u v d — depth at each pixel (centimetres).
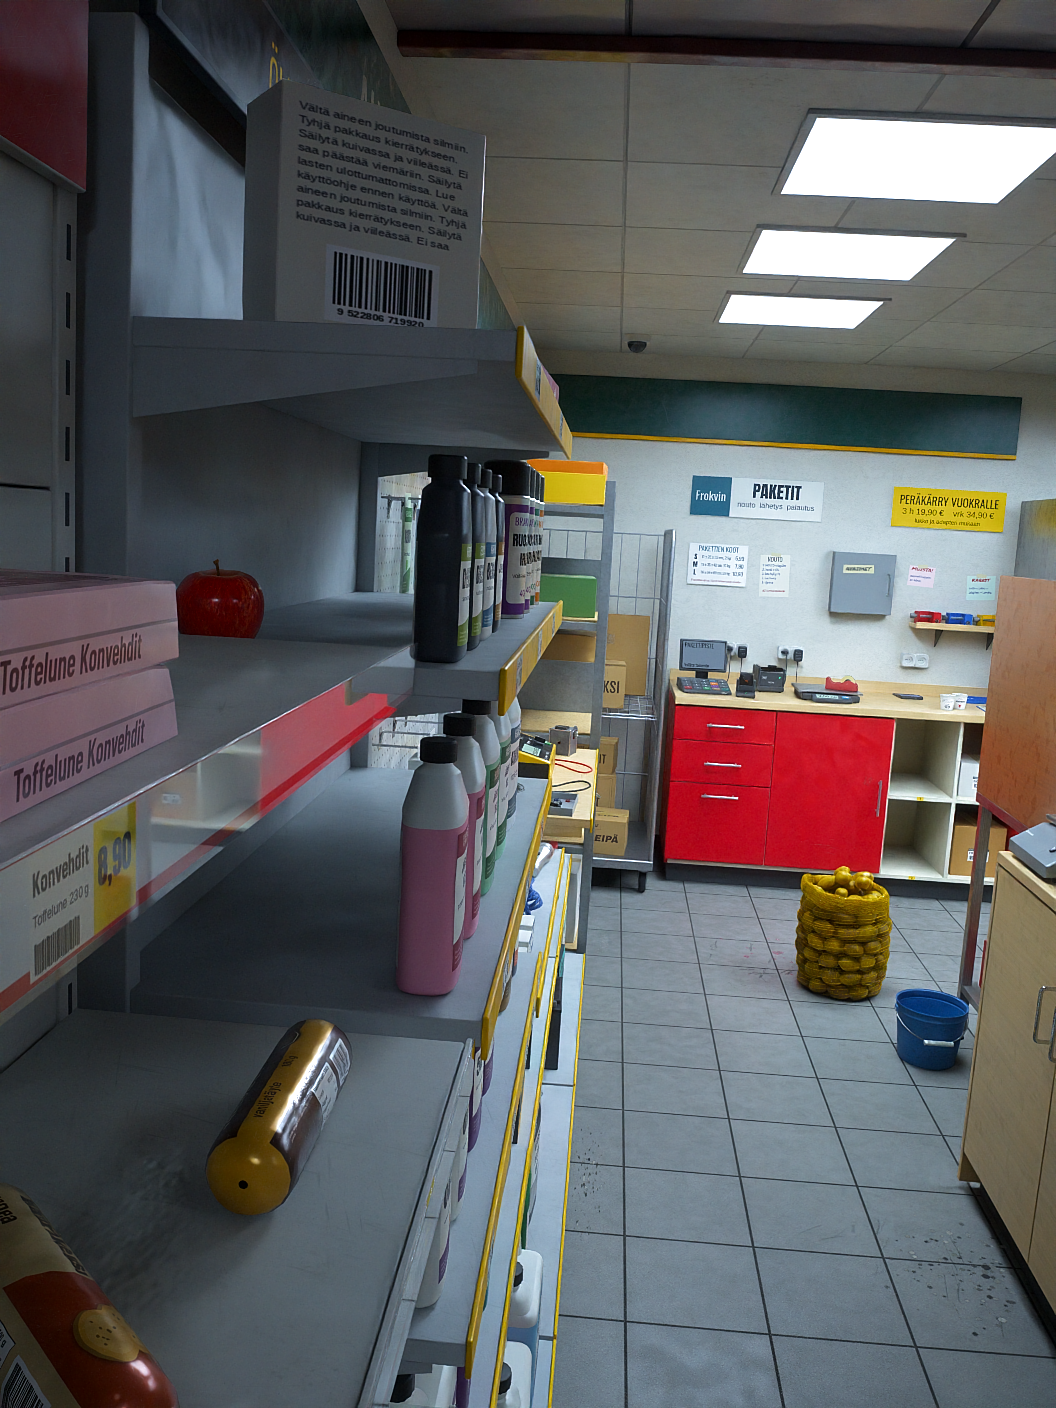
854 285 393.4
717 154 267.6
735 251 356.9
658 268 385.7
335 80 162.4
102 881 35.0
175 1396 48.5
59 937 32.3
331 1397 54.1
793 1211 279.2
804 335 493.0
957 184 275.3
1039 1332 238.4
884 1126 323.1
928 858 559.8
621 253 368.2
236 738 47.3
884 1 186.7
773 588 578.6
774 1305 243.7
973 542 568.5
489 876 131.2
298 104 93.0
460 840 101.0
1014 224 308.7
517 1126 209.2
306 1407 53.4
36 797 36.1
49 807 36.3
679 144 262.3
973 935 378.6
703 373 566.7
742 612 581.7
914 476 566.2
